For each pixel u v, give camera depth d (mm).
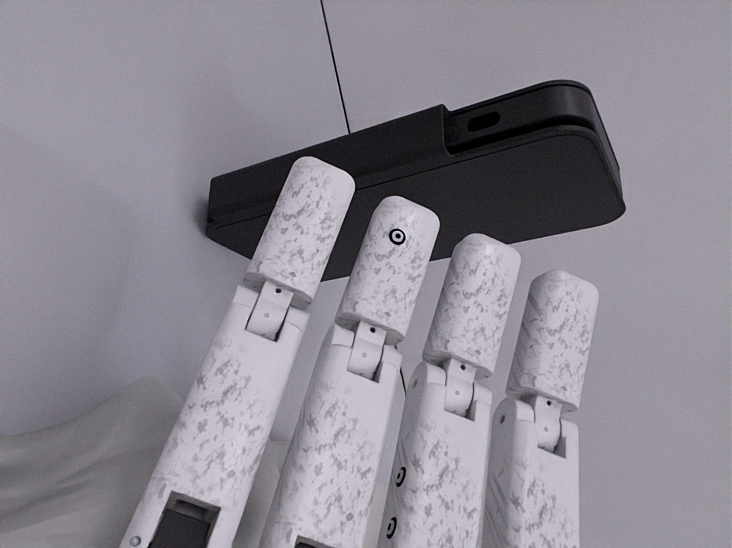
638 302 323
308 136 340
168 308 230
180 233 242
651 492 332
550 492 117
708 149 301
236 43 296
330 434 108
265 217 236
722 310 307
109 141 220
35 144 195
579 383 132
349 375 115
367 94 375
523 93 192
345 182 130
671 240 313
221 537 92
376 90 372
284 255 122
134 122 232
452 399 124
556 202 225
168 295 232
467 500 110
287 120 324
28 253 186
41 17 205
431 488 109
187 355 235
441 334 128
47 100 201
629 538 341
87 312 200
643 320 323
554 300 136
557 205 227
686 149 305
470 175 207
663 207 312
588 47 318
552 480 119
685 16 298
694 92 300
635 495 336
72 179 204
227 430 101
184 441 98
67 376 190
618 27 311
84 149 210
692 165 305
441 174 206
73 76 211
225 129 278
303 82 345
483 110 197
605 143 207
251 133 294
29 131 194
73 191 204
